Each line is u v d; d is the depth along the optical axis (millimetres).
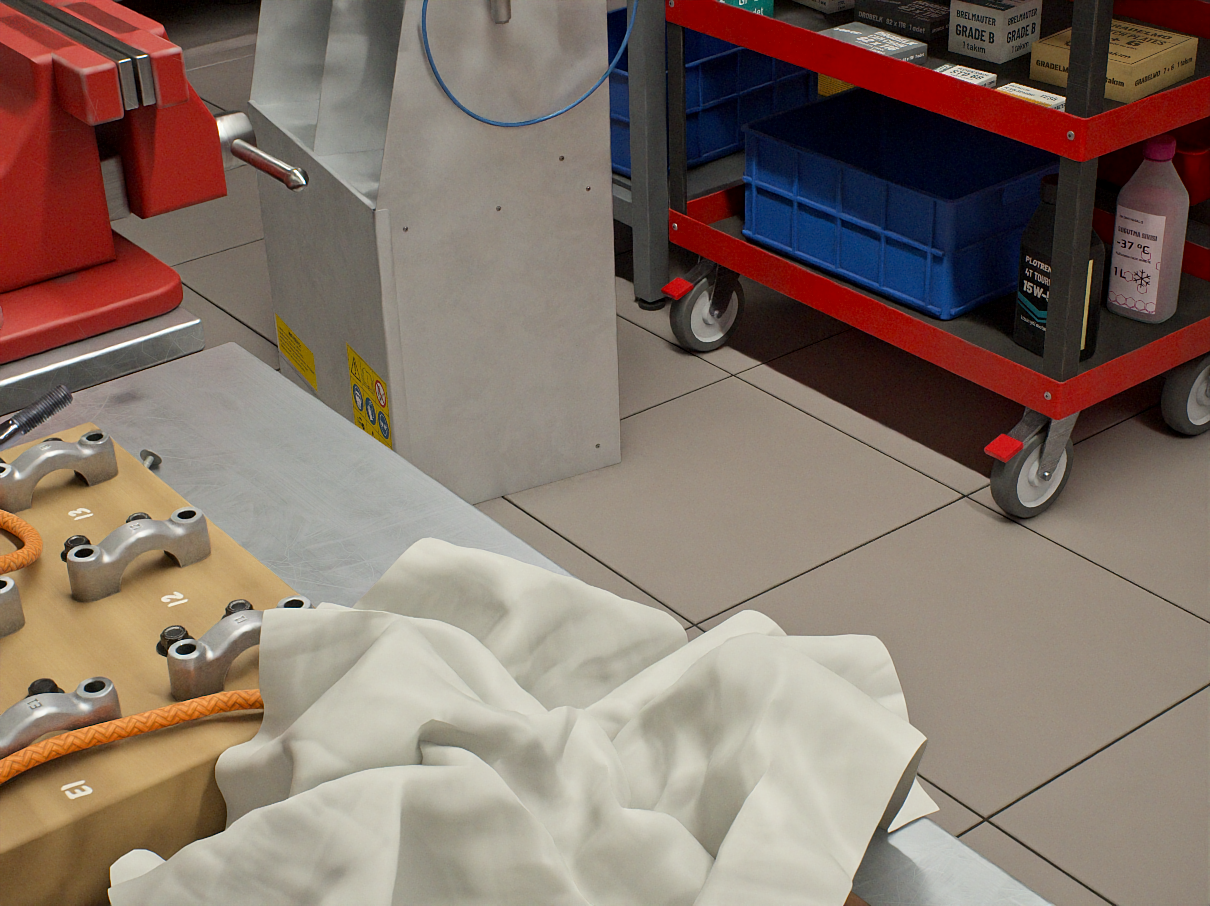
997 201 2553
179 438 860
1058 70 2390
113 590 682
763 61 3098
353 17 2417
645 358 2886
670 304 3047
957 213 2508
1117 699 2135
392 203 2296
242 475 830
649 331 2970
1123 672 2177
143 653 651
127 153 989
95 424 873
